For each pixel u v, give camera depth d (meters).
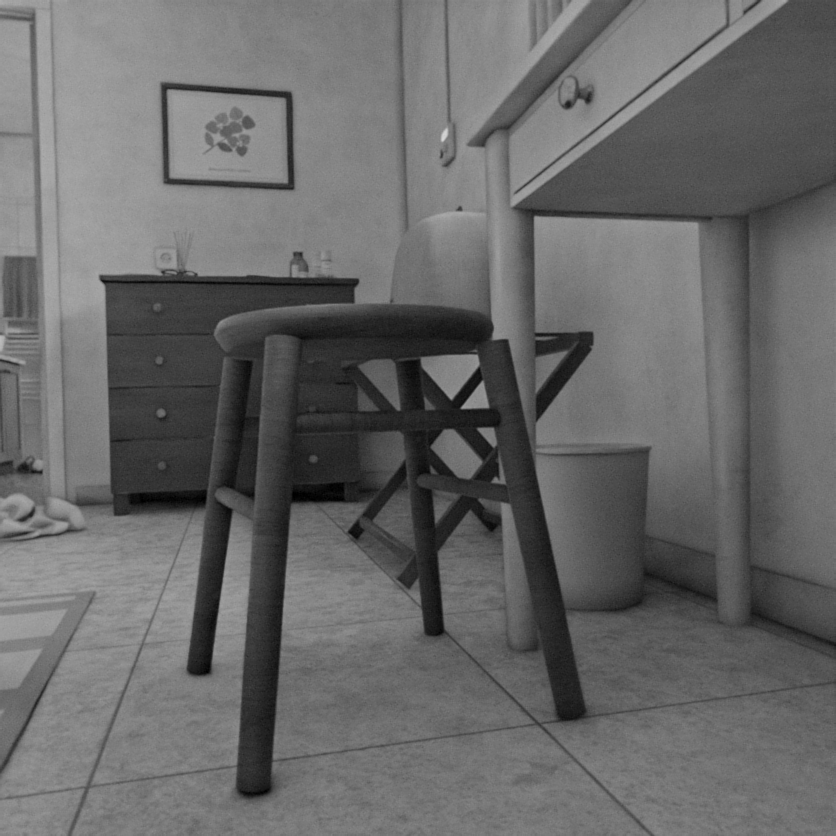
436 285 1.510
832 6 0.528
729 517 1.122
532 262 1.040
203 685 0.942
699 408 1.322
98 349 3.068
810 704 0.827
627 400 1.560
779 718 0.793
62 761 0.742
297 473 2.792
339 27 3.318
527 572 0.819
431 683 0.925
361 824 0.612
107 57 3.082
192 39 3.165
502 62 2.191
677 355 1.382
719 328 1.123
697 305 1.319
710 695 0.861
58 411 3.021
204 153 3.172
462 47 2.546
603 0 0.712
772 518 1.151
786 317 1.110
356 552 1.821
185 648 1.096
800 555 1.097
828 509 1.043
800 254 1.080
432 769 0.702
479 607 1.277
